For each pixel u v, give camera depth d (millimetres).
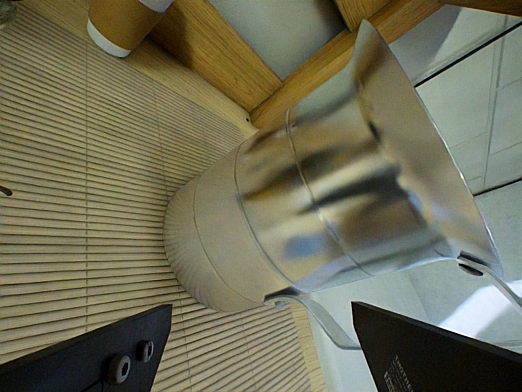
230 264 195
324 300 526
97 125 233
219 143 381
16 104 188
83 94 235
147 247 222
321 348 476
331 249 158
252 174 177
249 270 190
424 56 517
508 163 1084
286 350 308
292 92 452
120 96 269
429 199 121
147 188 247
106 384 61
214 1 367
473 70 574
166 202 258
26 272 154
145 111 288
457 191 107
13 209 162
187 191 234
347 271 170
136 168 247
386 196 132
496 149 945
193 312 231
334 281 184
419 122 107
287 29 420
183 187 254
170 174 278
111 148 235
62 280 166
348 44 398
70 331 159
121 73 283
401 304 1015
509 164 1096
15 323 142
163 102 319
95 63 261
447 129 768
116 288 189
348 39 400
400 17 365
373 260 158
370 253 153
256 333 281
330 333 168
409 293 1226
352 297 650
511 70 595
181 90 365
